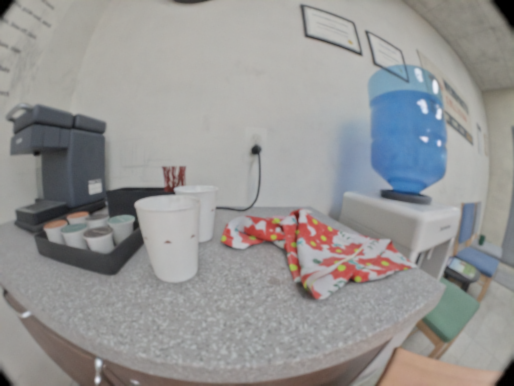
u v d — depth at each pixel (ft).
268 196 1.994
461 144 2.439
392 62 1.849
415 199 1.110
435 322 1.071
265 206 2.009
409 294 0.441
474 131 2.554
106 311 0.351
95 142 1.267
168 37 1.503
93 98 1.496
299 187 2.021
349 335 0.346
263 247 0.964
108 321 0.317
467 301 0.977
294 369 0.307
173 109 1.707
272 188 1.985
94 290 0.418
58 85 1.049
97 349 0.237
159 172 1.804
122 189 1.454
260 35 1.646
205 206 0.948
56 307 0.249
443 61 1.989
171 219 0.531
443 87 2.066
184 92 1.687
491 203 3.101
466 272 1.536
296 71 1.784
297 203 2.050
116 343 0.256
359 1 1.583
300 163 1.976
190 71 1.647
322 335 0.367
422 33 1.791
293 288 0.602
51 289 0.303
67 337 0.222
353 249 0.844
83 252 0.492
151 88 1.620
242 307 0.500
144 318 0.381
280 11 1.583
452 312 1.018
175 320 0.406
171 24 1.458
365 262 0.703
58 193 0.952
